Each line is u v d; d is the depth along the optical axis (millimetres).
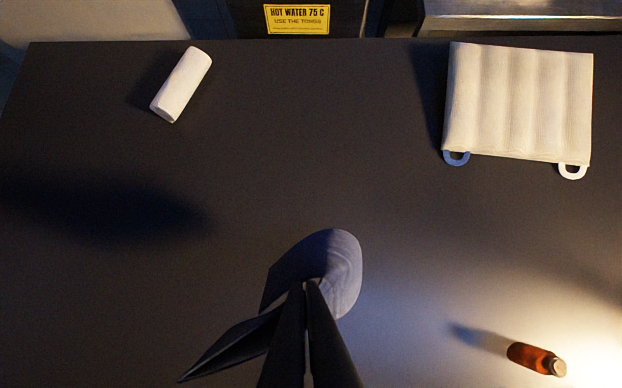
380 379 460
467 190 553
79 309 505
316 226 539
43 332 495
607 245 514
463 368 461
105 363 478
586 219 529
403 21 1339
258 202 557
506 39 662
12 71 1694
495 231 527
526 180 556
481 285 499
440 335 477
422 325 482
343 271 246
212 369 143
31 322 501
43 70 671
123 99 640
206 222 547
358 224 538
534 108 561
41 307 508
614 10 692
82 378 472
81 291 514
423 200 549
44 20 1108
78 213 560
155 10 1046
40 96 649
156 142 604
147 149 599
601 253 510
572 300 488
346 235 314
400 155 579
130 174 583
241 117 617
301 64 656
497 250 517
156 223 550
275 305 498
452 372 460
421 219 538
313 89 634
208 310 499
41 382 472
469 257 514
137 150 599
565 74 564
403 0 1237
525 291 494
